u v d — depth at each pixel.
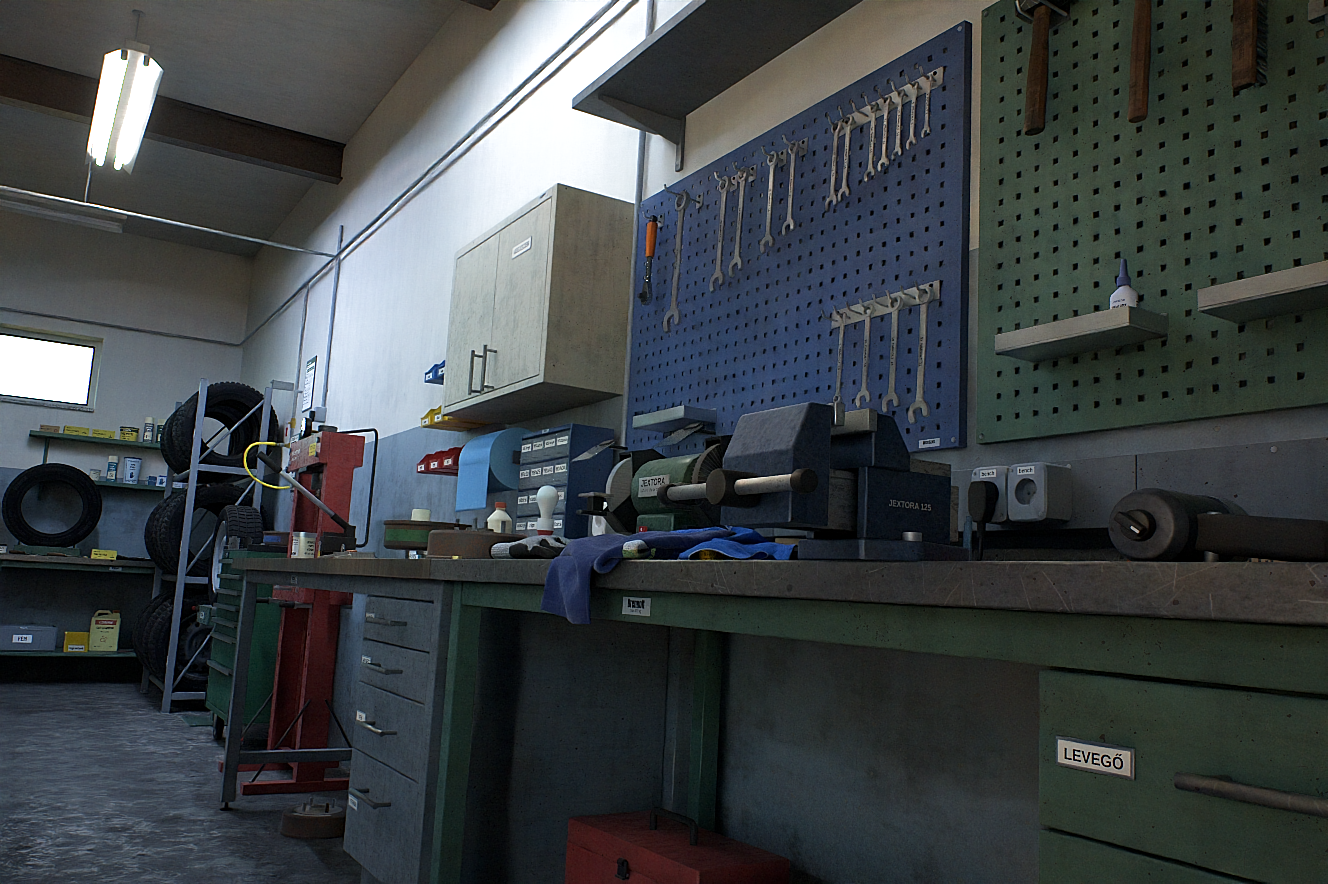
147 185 7.187
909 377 1.980
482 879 2.171
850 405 2.113
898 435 1.073
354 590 2.677
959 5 2.016
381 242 5.370
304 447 4.597
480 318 3.305
